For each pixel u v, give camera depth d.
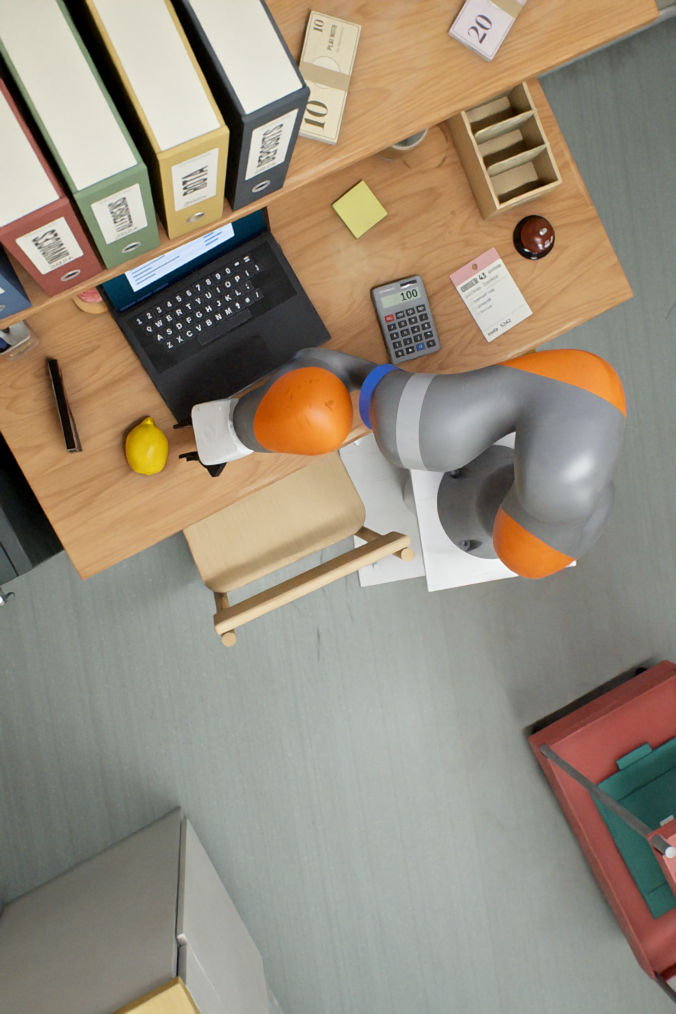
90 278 1.176
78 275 1.136
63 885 2.355
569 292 1.844
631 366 2.653
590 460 1.160
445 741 2.603
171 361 1.712
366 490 2.531
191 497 1.741
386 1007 2.600
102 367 1.709
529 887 2.655
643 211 2.643
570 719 2.491
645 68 2.630
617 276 1.858
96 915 2.078
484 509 1.787
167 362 1.711
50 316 1.692
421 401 1.252
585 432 1.162
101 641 2.447
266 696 2.520
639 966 2.716
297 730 2.536
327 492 2.065
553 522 1.226
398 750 2.582
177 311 1.709
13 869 2.432
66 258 1.040
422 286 1.778
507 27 1.240
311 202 1.759
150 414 1.725
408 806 2.592
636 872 2.473
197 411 1.533
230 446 1.490
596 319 2.632
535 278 1.832
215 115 0.891
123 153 0.878
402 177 1.784
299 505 2.056
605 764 2.465
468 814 2.620
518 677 2.630
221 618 1.687
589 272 1.849
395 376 1.298
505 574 1.997
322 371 1.358
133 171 0.881
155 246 1.179
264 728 2.522
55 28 0.865
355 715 2.560
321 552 2.531
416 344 1.785
